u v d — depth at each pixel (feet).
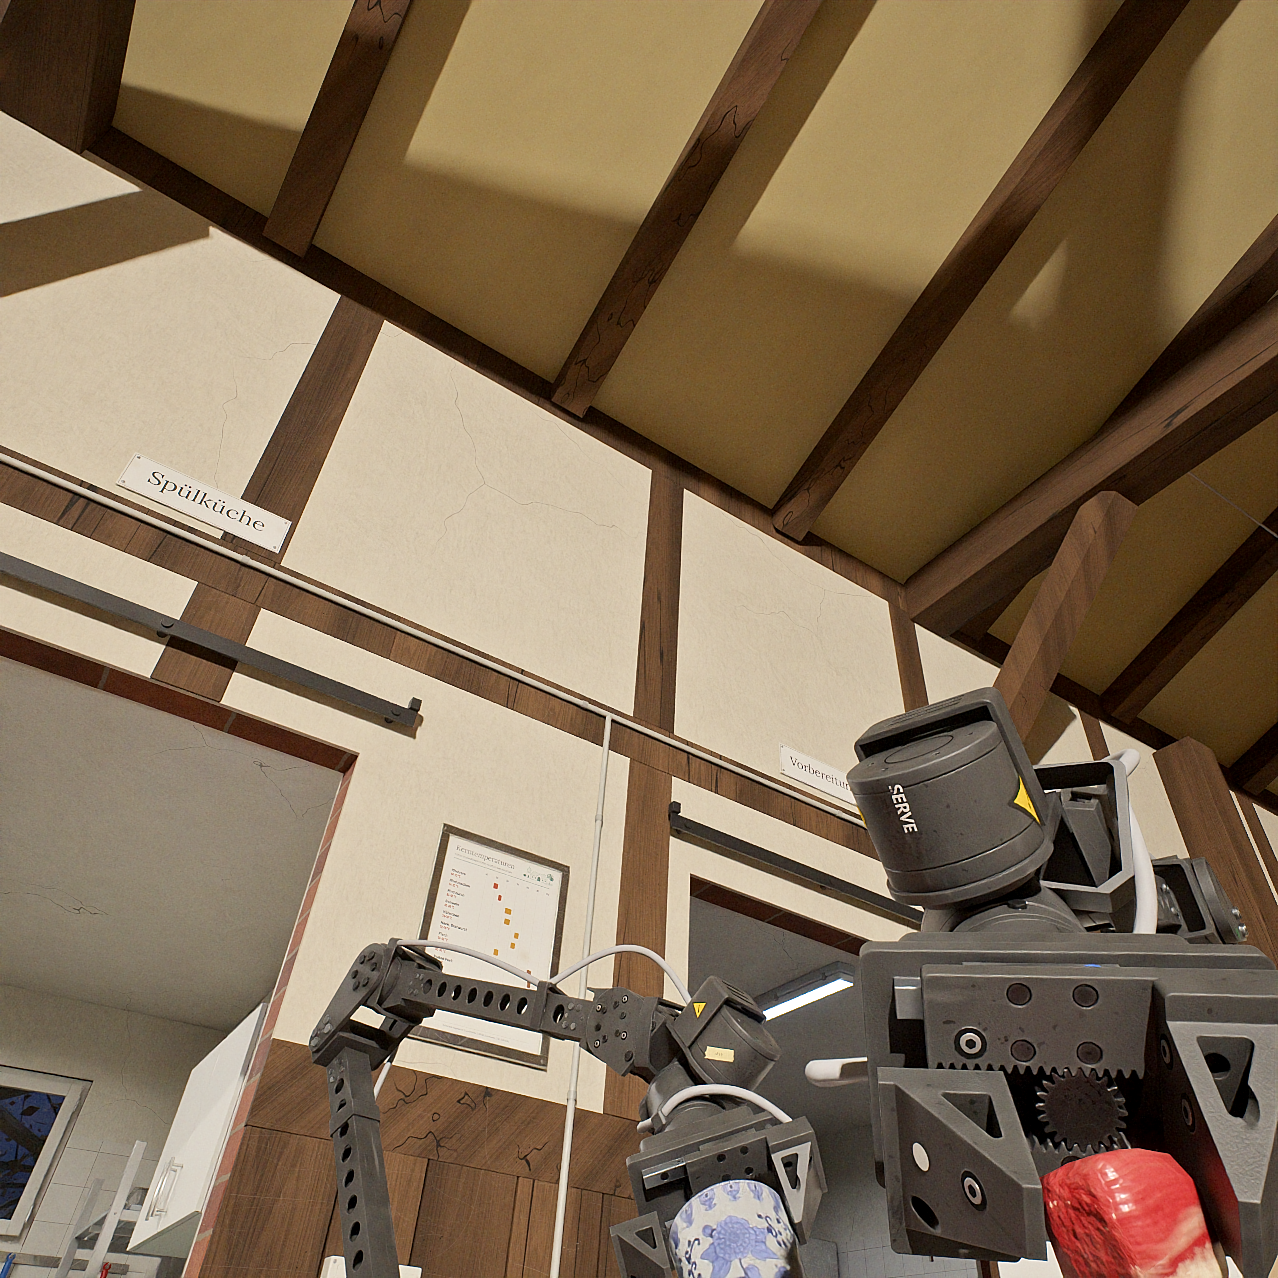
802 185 10.160
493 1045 6.257
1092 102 9.872
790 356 11.050
